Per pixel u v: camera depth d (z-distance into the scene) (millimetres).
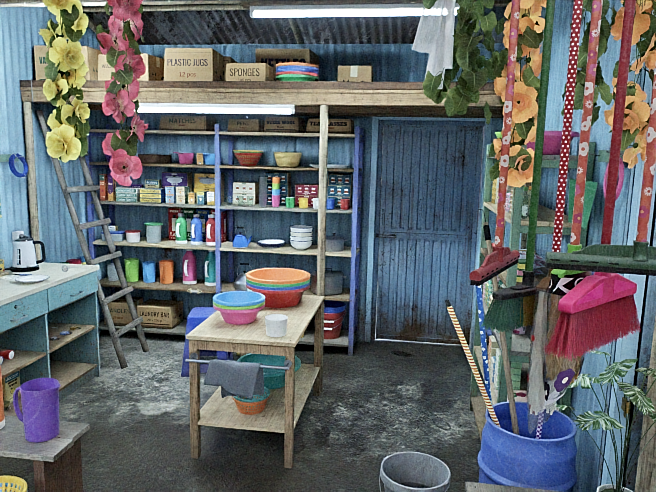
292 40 5129
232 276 5293
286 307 3658
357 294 5124
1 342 3708
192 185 5263
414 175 5044
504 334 2629
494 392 3060
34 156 4203
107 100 1938
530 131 1801
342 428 3588
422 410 3866
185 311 5465
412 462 2767
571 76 1455
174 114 5183
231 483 2968
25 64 4144
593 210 2539
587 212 2328
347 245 5135
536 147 1560
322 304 4016
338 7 3179
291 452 3104
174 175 5105
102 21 5021
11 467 3069
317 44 4902
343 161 5030
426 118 4857
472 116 4724
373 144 4957
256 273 3838
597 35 1351
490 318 1562
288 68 3859
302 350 4980
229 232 5231
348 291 5050
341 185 4881
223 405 3374
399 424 3658
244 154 4811
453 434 3543
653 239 1918
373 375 4456
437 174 5013
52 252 4569
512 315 1589
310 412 3798
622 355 1989
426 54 4787
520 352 2704
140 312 5174
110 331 4442
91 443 3336
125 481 2964
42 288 3556
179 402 3900
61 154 2001
